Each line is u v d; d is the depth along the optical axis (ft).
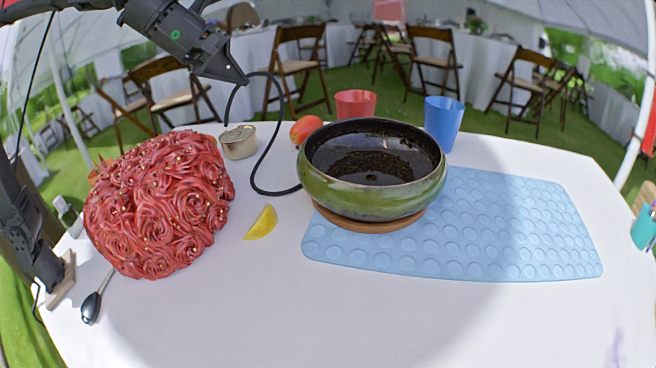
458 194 0.922
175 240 0.688
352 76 10.019
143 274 0.644
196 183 0.720
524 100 6.065
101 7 0.390
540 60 3.613
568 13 9.284
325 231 0.829
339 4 23.282
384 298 0.621
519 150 1.212
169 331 0.526
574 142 4.825
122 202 0.584
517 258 0.627
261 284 0.682
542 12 14.008
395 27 9.806
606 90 5.180
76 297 0.529
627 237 0.469
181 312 0.586
